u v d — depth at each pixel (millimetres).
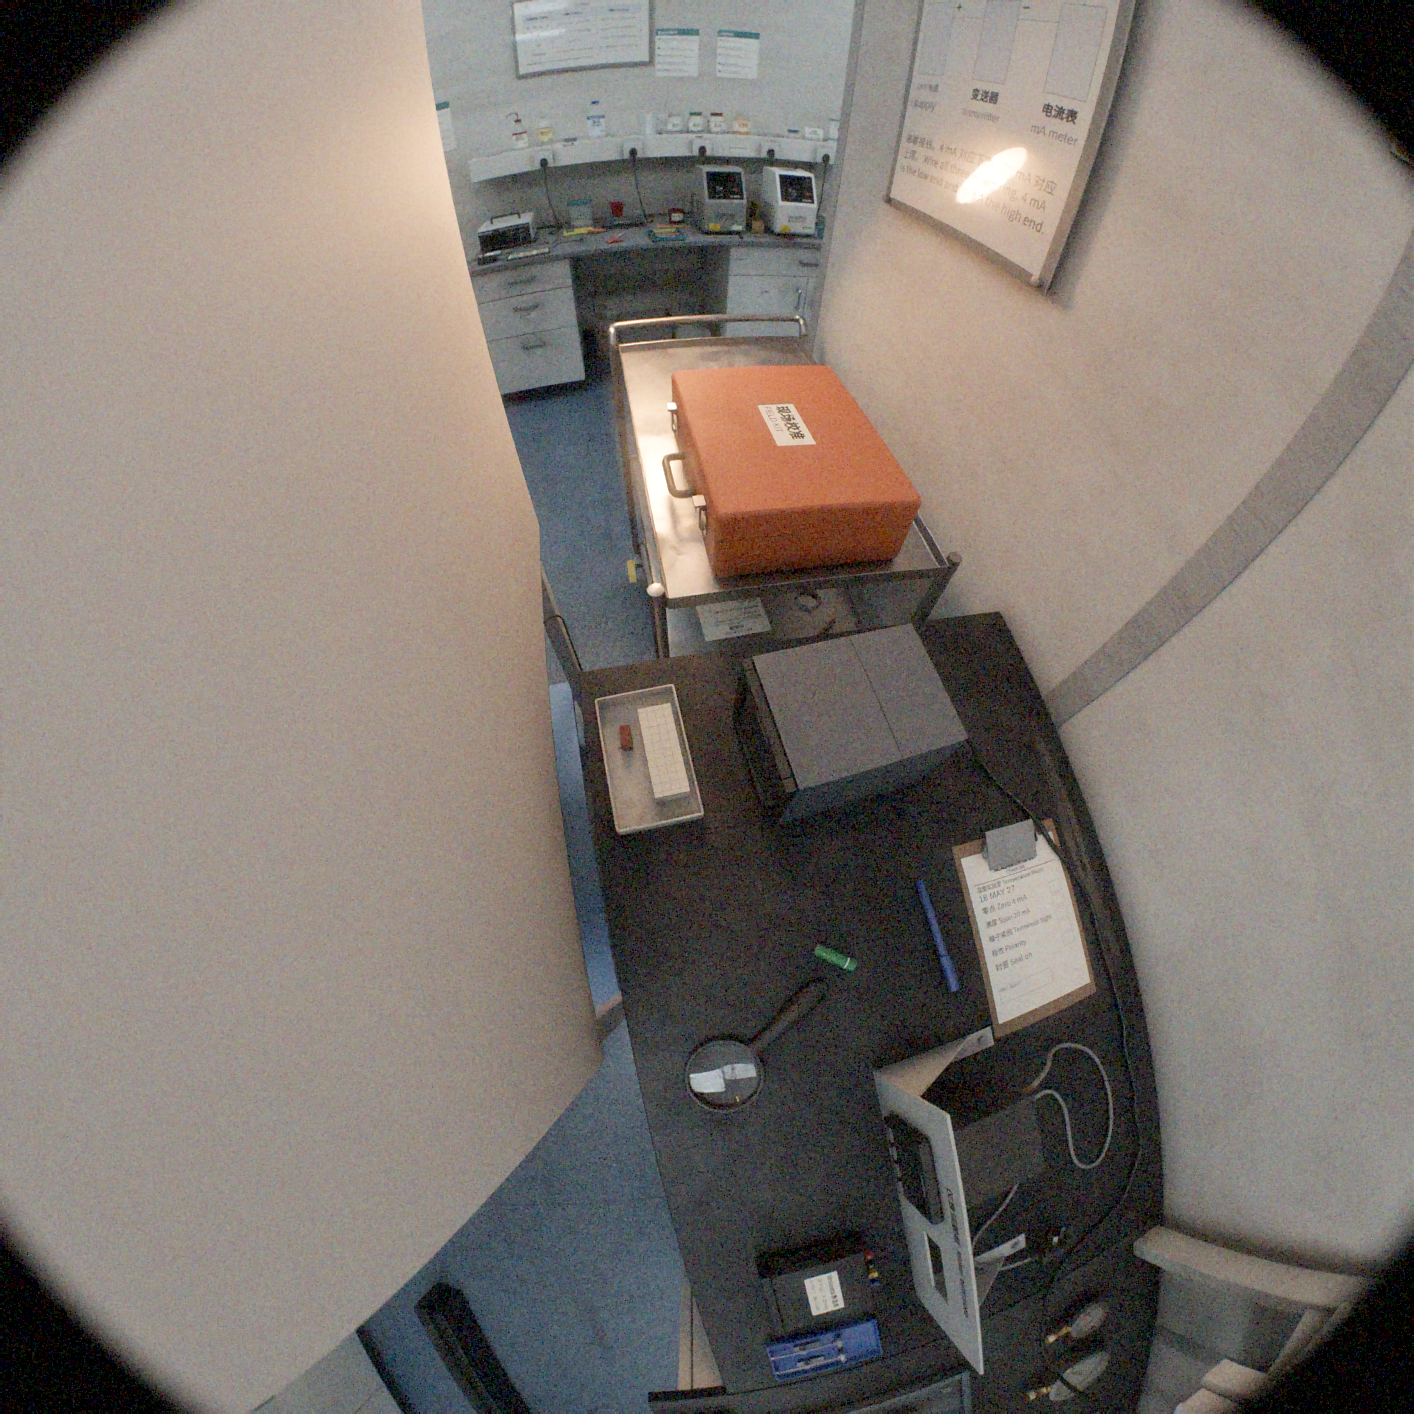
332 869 163
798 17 988
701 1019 486
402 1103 149
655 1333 720
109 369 57
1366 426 140
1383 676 179
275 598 153
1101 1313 216
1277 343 195
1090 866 558
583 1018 482
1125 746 523
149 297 62
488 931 308
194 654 107
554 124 1448
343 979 147
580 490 2031
